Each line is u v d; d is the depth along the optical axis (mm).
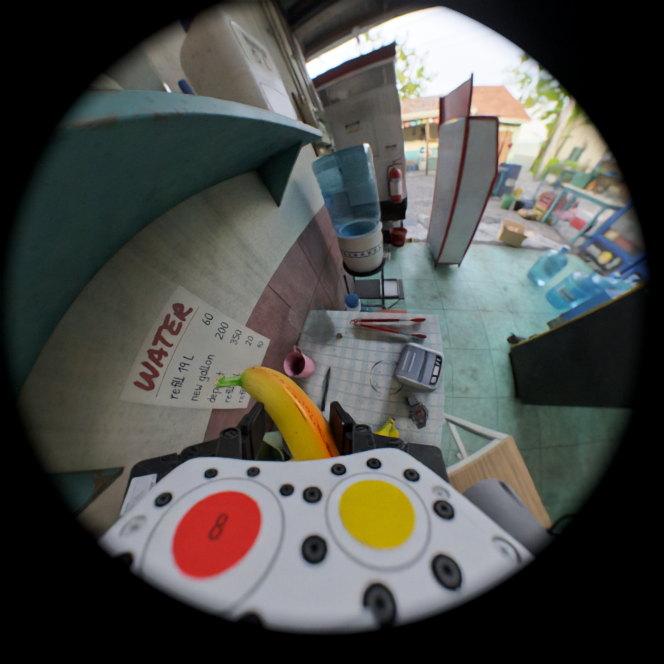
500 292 798
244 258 285
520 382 395
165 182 64
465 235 827
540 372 274
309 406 94
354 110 561
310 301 604
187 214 149
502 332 657
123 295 84
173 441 111
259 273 334
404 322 398
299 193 458
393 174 956
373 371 356
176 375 147
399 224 1695
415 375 266
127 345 87
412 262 1423
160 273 130
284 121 94
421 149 3574
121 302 82
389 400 296
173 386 139
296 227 468
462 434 479
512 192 1235
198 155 66
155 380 115
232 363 258
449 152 465
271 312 386
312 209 569
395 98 388
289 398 92
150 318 120
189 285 178
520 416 319
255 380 102
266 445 284
